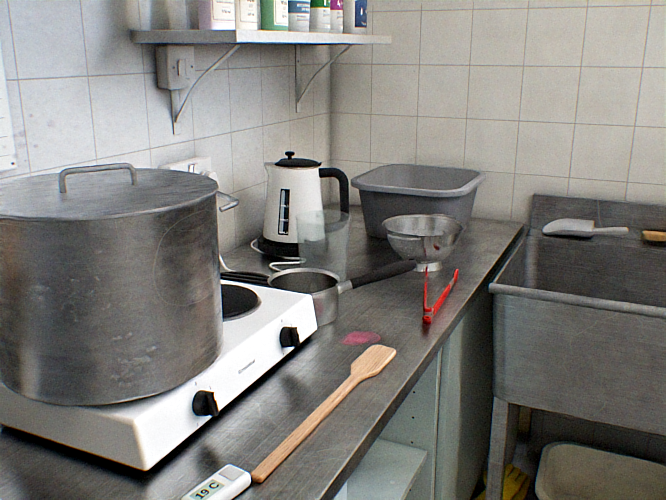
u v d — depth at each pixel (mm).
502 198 1951
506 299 1443
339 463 815
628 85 1732
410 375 1034
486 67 1872
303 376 1030
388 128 2043
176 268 781
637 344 1353
